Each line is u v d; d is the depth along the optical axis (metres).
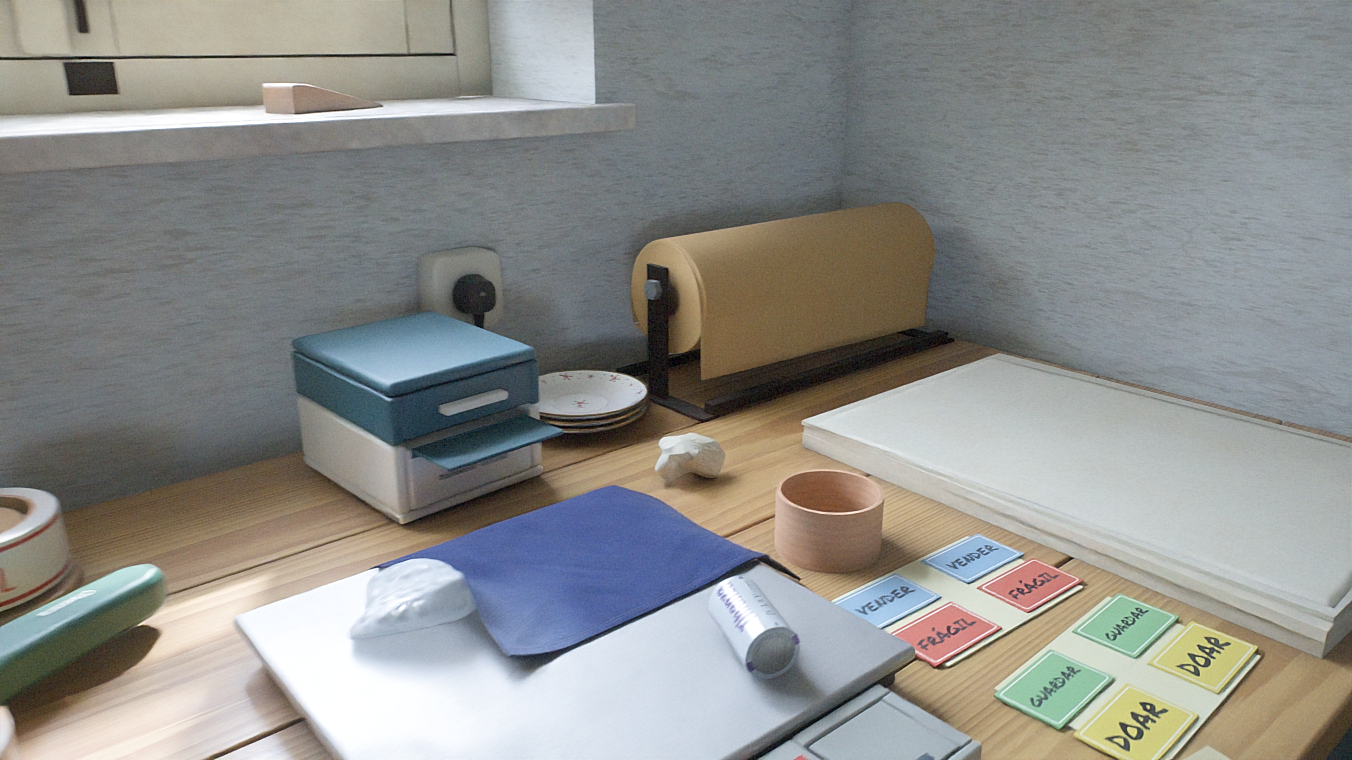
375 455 0.811
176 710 0.591
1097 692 0.604
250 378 0.968
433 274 1.031
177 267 0.900
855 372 1.199
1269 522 0.764
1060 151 1.219
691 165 1.277
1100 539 0.746
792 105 1.373
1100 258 1.210
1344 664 0.636
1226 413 0.988
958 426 0.952
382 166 1.005
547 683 0.560
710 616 0.626
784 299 1.110
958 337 1.387
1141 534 0.745
